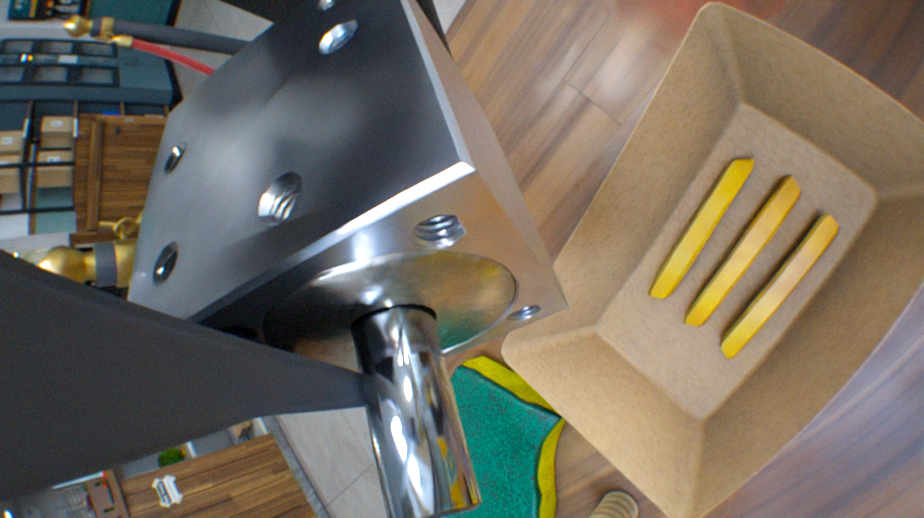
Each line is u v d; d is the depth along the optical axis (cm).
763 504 14.9
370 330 5.5
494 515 21.9
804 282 13.8
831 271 13.0
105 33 70.6
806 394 11.5
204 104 7.0
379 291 5.1
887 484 11.0
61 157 201.8
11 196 185.4
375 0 5.6
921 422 10.2
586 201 19.8
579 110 19.5
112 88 244.6
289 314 5.1
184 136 6.9
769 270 14.7
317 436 187.6
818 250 12.4
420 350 5.4
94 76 252.5
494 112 22.6
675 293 17.4
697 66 13.1
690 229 15.6
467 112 5.5
